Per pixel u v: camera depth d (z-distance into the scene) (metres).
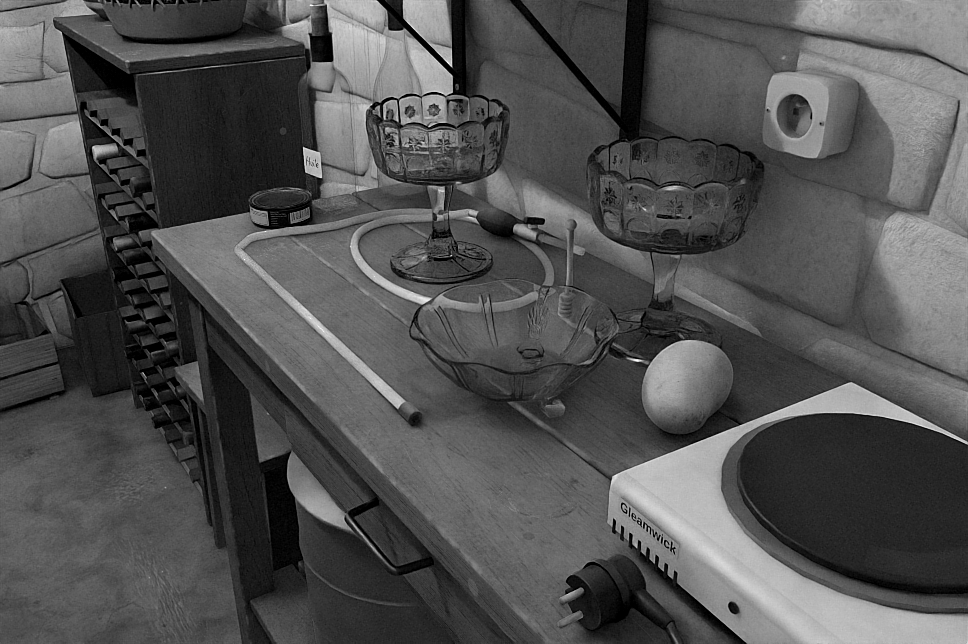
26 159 2.552
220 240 1.218
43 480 2.195
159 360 2.093
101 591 1.858
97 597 1.843
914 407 0.846
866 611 0.524
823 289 0.902
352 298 1.054
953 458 0.641
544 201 1.246
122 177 1.949
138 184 1.832
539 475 0.747
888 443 0.657
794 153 0.835
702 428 0.810
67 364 2.707
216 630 1.763
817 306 0.914
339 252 1.180
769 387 0.874
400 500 0.735
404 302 1.045
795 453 0.646
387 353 0.935
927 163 0.778
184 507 2.102
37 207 2.616
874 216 0.841
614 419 0.824
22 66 2.465
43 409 2.482
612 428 0.810
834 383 0.880
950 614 0.522
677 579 0.602
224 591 1.858
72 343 2.819
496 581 0.636
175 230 1.251
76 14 2.493
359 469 0.796
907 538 0.564
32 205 2.607
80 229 2.703
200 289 1.100
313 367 0.909
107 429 2.394
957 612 0.523
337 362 0.918
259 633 1.519
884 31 0.778
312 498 1.188
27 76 2.482
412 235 1.235
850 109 0.812
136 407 2.482
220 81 1.697
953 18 0.727
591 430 0.807
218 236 1.231
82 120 2.145
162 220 1.731
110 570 1.914
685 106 0.992
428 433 0.803
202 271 1.124
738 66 0.916
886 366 0.865
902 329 0.836
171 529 2.032
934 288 0.800
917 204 0.796
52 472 2.224
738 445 0.667
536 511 0.706
